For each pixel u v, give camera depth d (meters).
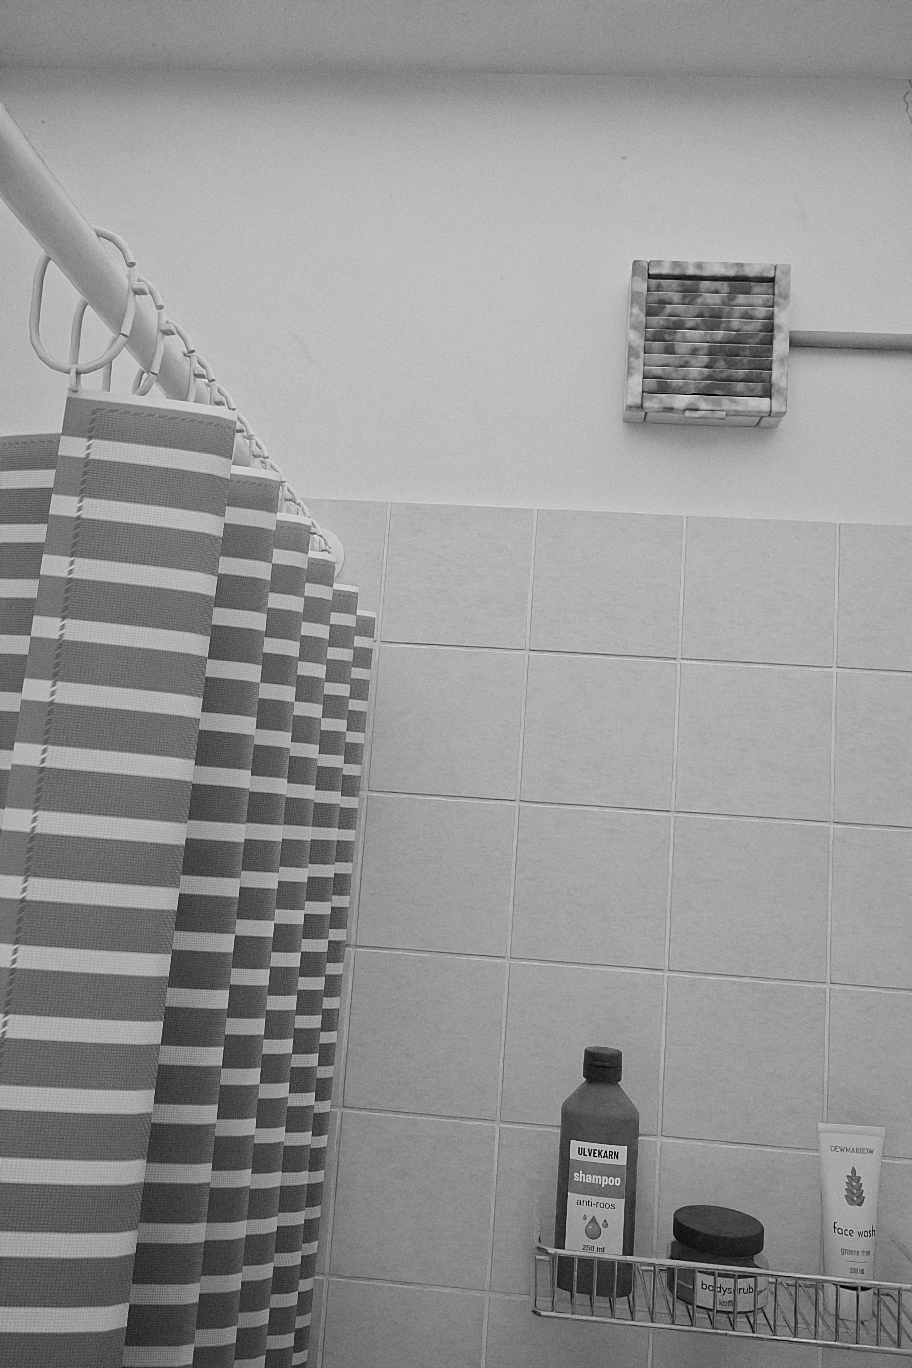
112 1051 0.479
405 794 1.054
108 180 1.183
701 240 1.124
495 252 1.139
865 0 1.033
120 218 1.176
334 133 1.172
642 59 1.132
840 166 1.125
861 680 1.037
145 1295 0.555
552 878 1.031
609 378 1.110
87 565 0.508
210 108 1.187
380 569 1.086
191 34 1.142
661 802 1.034
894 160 1.122
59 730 0.495
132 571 0.510
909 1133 0.976
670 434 1.097
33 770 0.491
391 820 1.050
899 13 1.046
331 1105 1.016
